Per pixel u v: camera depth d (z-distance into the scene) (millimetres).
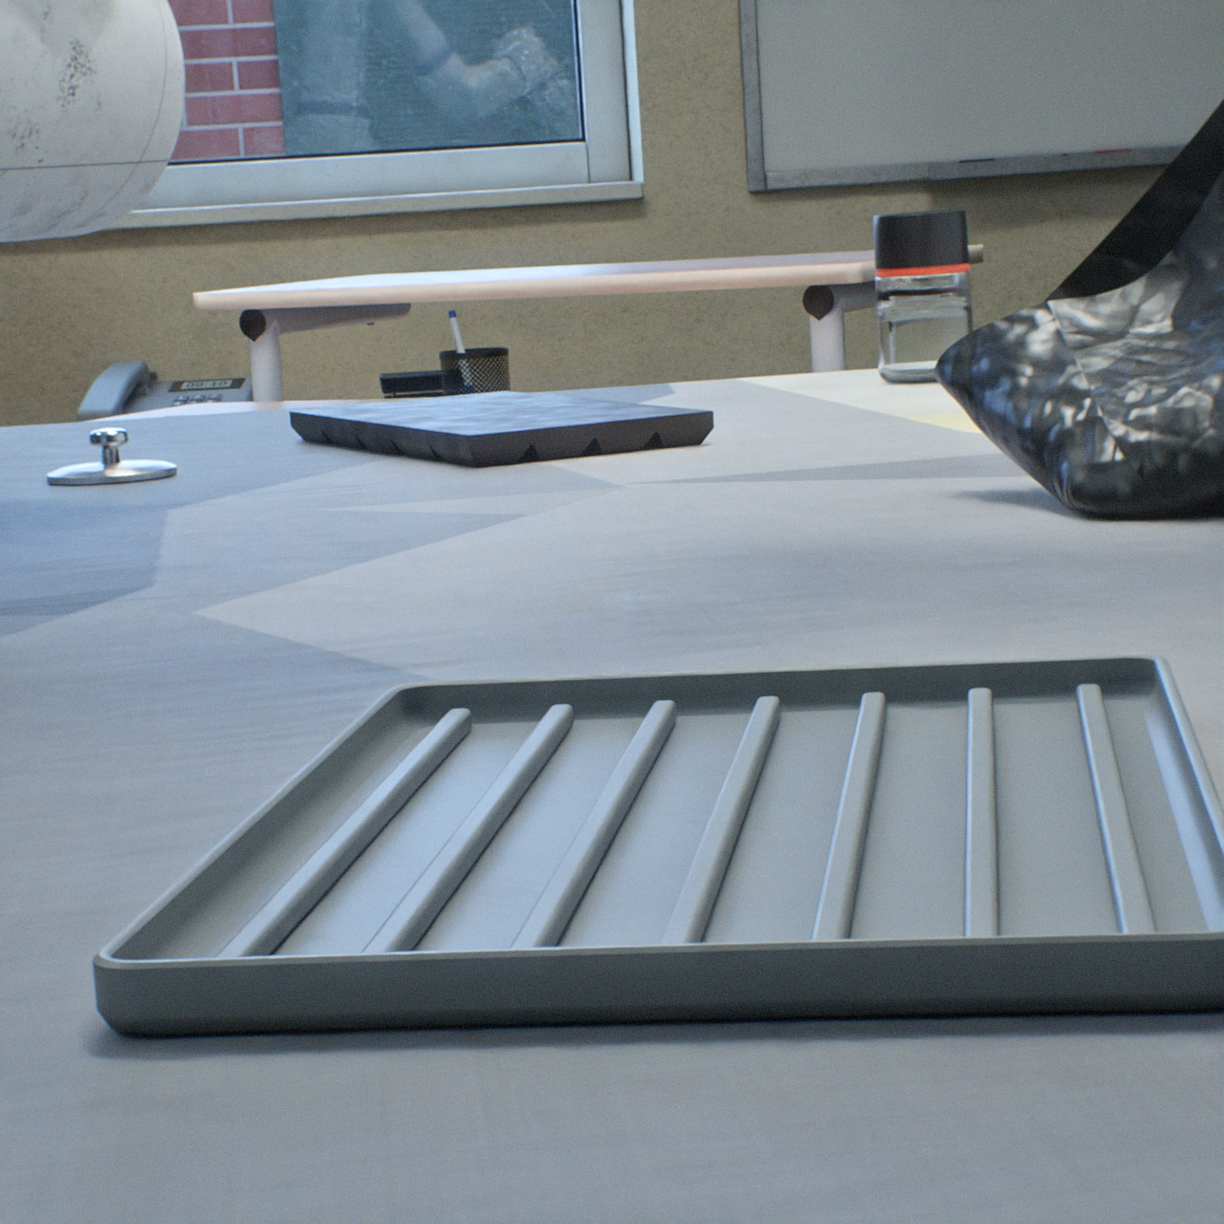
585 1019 503
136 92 1406
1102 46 3742
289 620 1013
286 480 1520
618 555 1134
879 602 970
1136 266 1255
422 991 505
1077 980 490
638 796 674
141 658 949
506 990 503
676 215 3753
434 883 576
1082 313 1243
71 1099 483
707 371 3784
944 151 3749
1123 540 1085
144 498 1470
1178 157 1243
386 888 600
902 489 1300
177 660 940
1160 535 1093
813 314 2470
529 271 2776
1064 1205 407
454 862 594
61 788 743
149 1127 466
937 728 733
